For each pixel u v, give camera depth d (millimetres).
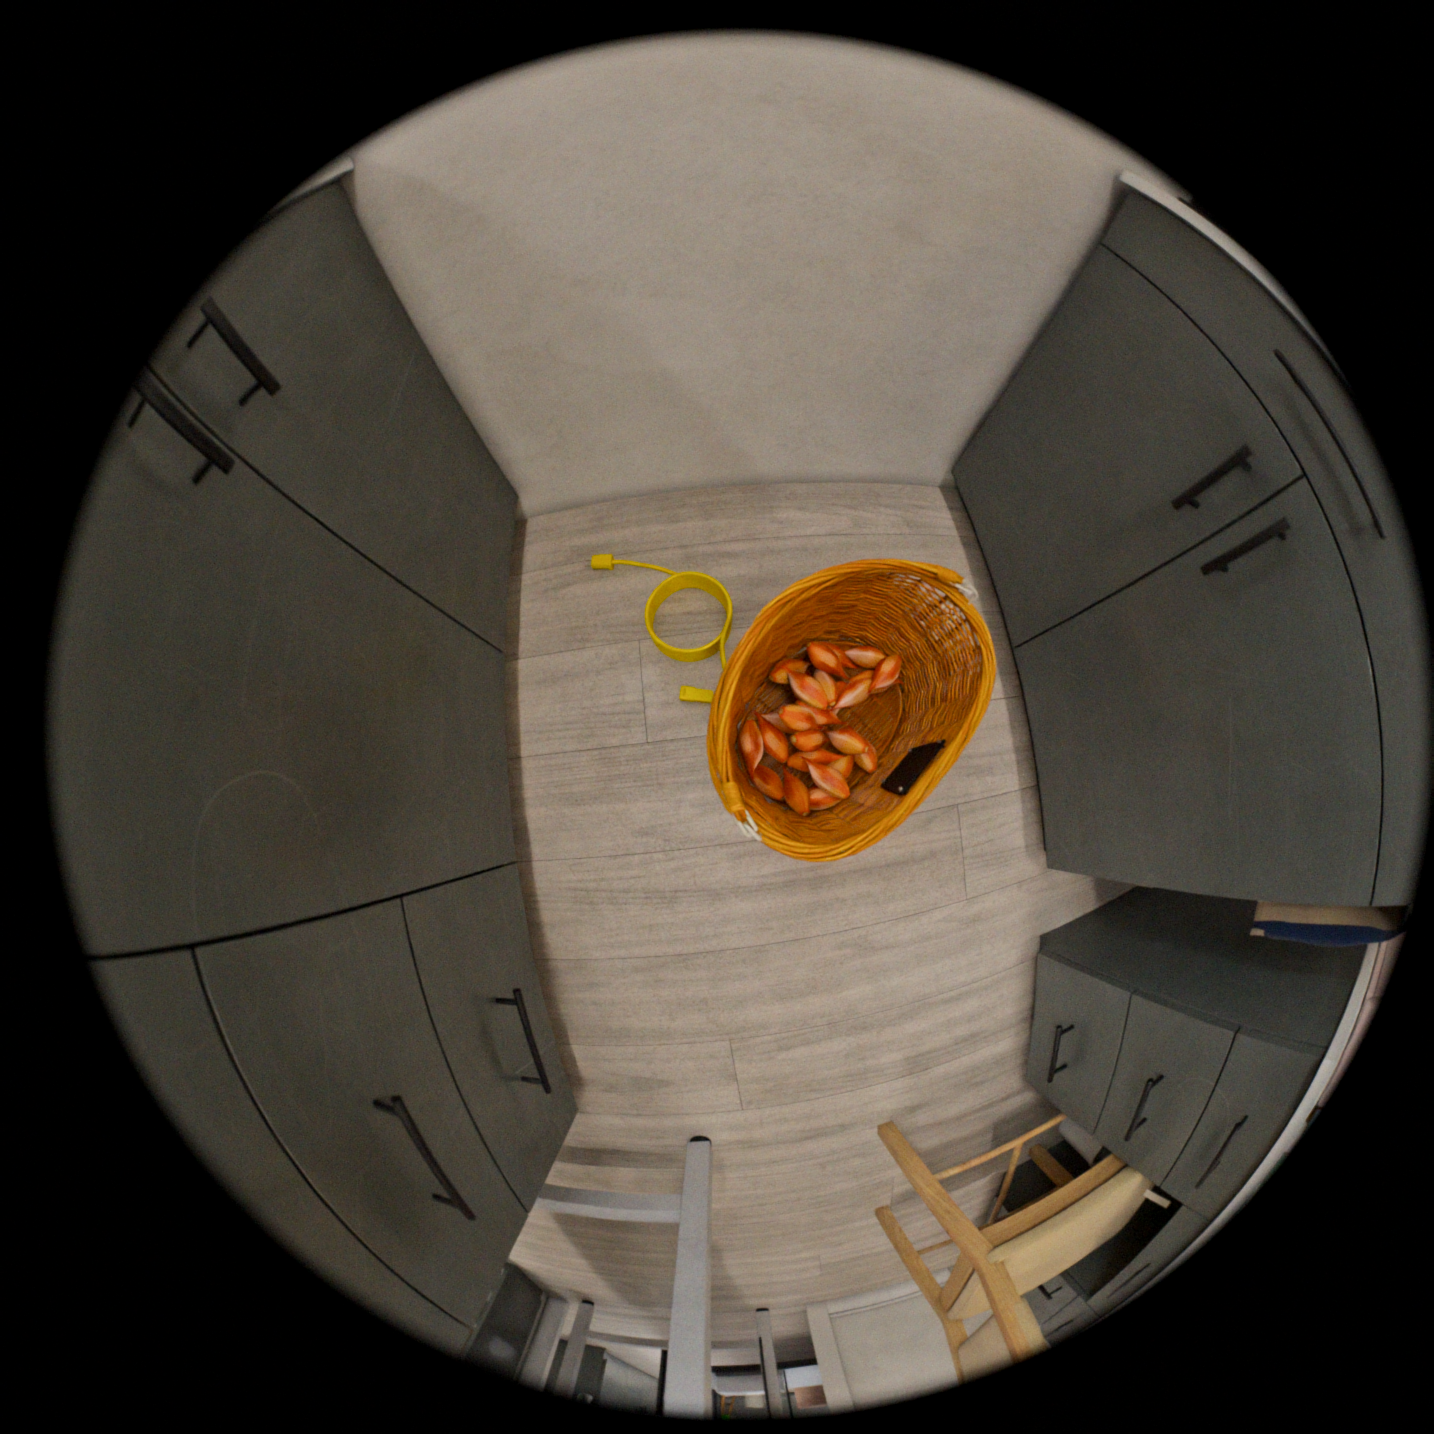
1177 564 311
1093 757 522
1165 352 181
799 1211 565
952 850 725
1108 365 283
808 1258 516
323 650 261
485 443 558
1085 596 495
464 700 523
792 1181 588
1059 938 652
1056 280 257
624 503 813
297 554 214
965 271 300
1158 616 363
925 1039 661
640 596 779
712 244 293
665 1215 385
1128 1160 205
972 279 312
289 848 198
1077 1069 431
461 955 404
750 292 377
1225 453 177
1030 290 297
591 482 740
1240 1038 140
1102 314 235
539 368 443
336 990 200
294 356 121
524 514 785
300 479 196
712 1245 528
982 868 721
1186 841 333
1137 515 353
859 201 218
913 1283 433
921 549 822
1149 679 396
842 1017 668
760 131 117
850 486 840
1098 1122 323
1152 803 400
